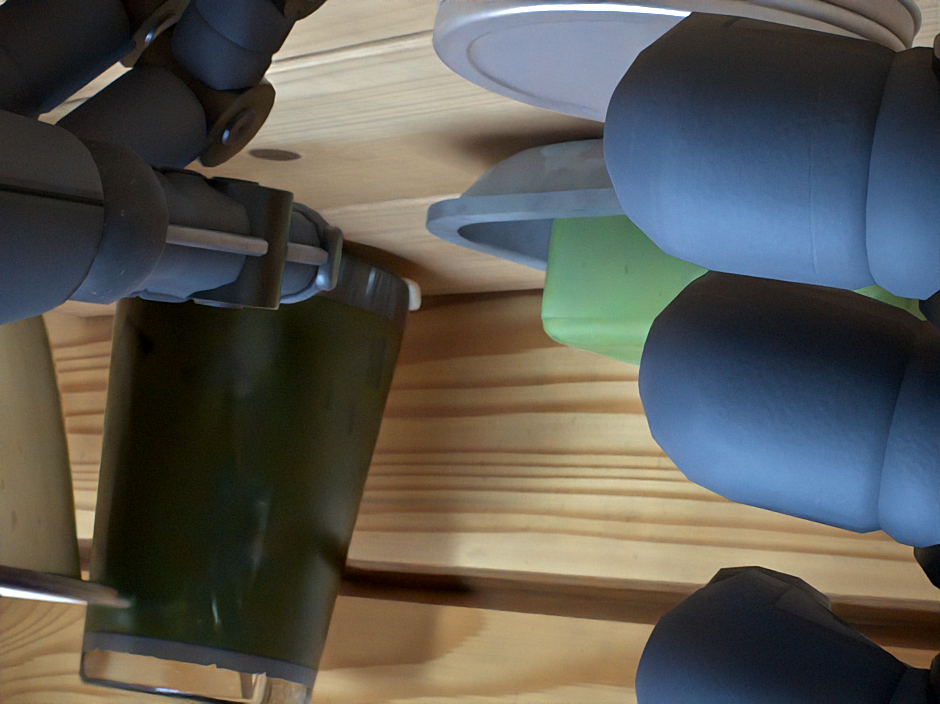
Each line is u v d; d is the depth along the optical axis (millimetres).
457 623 748
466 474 758
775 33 106
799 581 127
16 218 252
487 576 751
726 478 118
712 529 673
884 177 102
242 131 308
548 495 727
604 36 352
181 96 299
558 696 708
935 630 628
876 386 113
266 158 601
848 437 114
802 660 118
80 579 564
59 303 266
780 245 105
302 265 310
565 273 538
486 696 732
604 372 718
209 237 282
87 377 945
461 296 776
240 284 293
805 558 644
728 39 106
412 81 504
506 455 745
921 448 113
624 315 526
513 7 344
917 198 101
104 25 305
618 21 343
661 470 692
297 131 566
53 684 923
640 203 107
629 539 697
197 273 287
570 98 391
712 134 104
